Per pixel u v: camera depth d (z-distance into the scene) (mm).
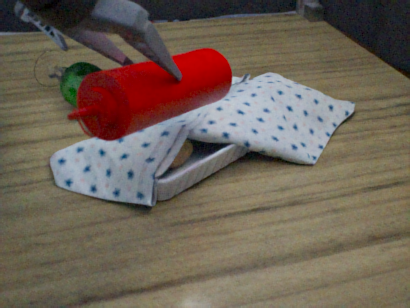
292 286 603
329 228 690
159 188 701
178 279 608
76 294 585
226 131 772
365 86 1053
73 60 1121
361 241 670
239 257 640
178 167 785
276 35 1279
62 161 757
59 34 673
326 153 842
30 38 1219
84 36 566
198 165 730
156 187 692
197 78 645
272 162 816
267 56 1168
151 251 645
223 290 596
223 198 737
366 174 795
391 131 906
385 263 638
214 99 697
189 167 722
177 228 682
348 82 1067
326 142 864
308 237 674
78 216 696
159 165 713
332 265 633
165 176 765
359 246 662
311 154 827
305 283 608
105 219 692
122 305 574
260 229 684
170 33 1271
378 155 841
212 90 676
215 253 645
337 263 636
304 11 1386
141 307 572
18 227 675
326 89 1037
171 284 601
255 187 760
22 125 889
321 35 1288
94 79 558
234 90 898
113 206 715
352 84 1059
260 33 1288
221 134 766
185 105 635
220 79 686
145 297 584
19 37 1223
